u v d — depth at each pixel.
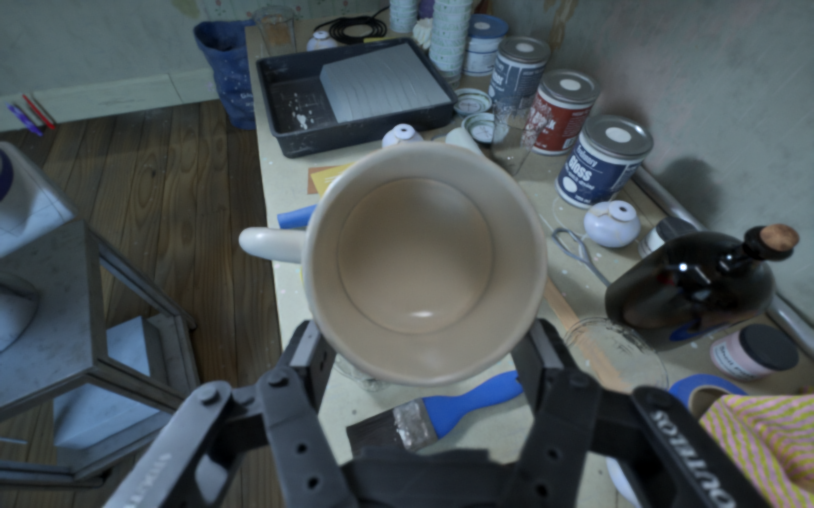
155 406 0.856
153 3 1.774
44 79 1.889
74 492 1.026
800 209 0.491
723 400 0.409
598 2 0.719
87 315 0.700
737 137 0.542
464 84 0.858
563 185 0.624
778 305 0.488
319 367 0.123
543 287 0.119
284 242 0.127
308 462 0.076
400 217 0.196
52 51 1.806
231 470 0.102
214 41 1.871
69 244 0.801
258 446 0.106
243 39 1.956
